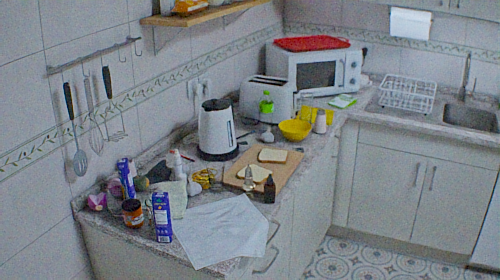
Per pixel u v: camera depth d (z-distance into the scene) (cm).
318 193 212.3
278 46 233.7
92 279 156.9
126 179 143.5
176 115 191.1
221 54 216.4
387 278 231.6
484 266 226.9
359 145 228.9
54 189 132.9
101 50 136.1
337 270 240.8
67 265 143.1
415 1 206.3
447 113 235.9
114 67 148.9
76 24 127.9
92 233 144.7
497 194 199.6
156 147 179.0
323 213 232.5
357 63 238.1
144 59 163.3
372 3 248.6
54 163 131.3
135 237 131.2
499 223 204.5
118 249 140.6
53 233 135.0
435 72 247.0
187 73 192.4
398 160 221.4
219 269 118.4
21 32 109.1
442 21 232.3
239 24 227.2
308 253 220.6
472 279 222.5
